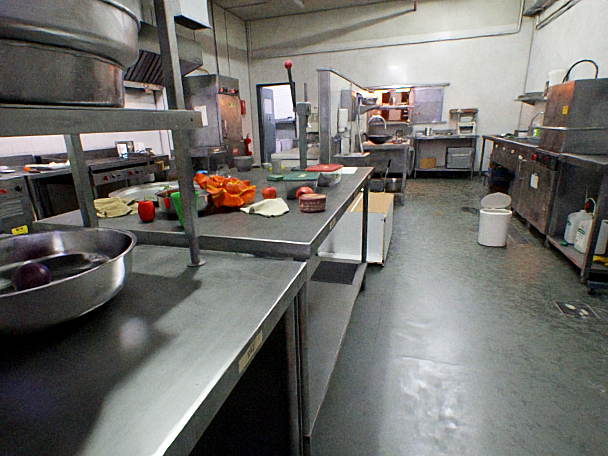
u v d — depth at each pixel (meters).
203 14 3.913
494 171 5.645
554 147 3.190
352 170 2.223
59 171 3.133
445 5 6.617
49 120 0.481
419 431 1.395
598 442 1.327
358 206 3.117
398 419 1.453
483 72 6.736
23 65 0.446
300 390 1.005
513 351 1.848
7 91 0.440
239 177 2.093
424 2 6.706
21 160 3.501
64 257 0.861
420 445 1.335
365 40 7.208
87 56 0.517
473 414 1.466
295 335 0.949
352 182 1.793
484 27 6.529
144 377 0.502
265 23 7.729
